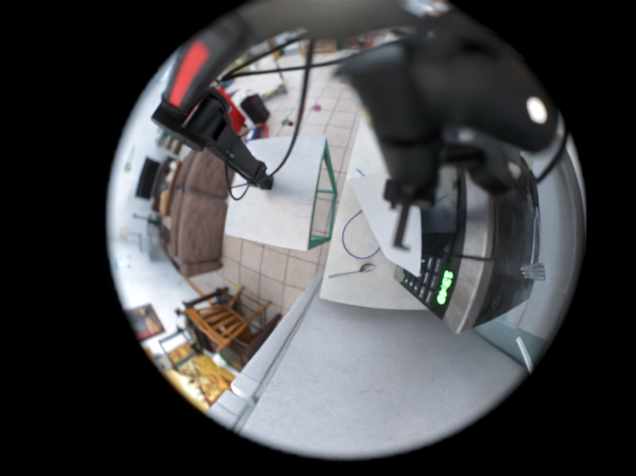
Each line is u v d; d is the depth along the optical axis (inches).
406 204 4.60
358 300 14.56
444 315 5.12
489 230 4.07
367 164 16.27
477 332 9.26
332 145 54.97
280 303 47.84
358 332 12.57
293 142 6.43
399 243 4.38
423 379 4.73
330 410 2.44
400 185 5.14
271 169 18.07
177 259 27.90
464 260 5.16
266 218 17.30
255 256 49.93
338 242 15.29
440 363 6.14
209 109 3.15
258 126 52.81
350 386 4.87
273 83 63.05
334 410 2.47
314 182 17.79
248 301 47.50
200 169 30.98
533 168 4.92
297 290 48.62
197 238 32.87
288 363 6.06
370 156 16.40
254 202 17.54
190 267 27.88
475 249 4.57
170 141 38.65
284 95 60.16
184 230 26.21
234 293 47.71
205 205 36.29
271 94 57.13
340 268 14.99
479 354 4.85
